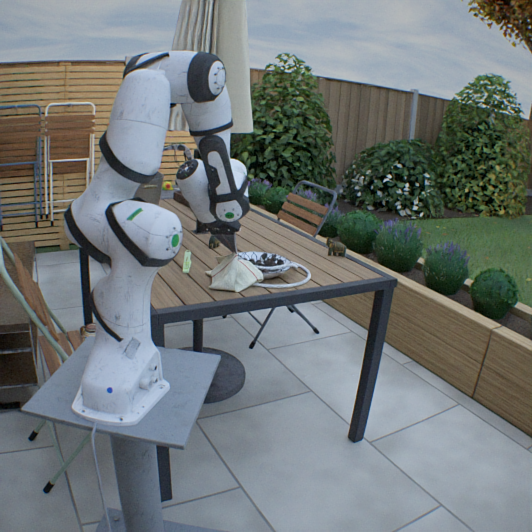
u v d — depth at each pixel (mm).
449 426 2012
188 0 1678
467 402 2201
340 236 3325
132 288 843
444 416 2089
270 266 1590
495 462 1752
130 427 825
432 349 2472
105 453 1707
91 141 3816
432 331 2464
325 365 2515
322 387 2308
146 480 1012
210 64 839
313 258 1831
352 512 1514
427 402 2203
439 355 2428
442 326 2398
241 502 1542
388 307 1709
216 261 1718
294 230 2211
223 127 1045
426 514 1494
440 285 2599
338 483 1661
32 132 3468
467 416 2085
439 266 2576
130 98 785
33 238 3824
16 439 1685
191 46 1711
